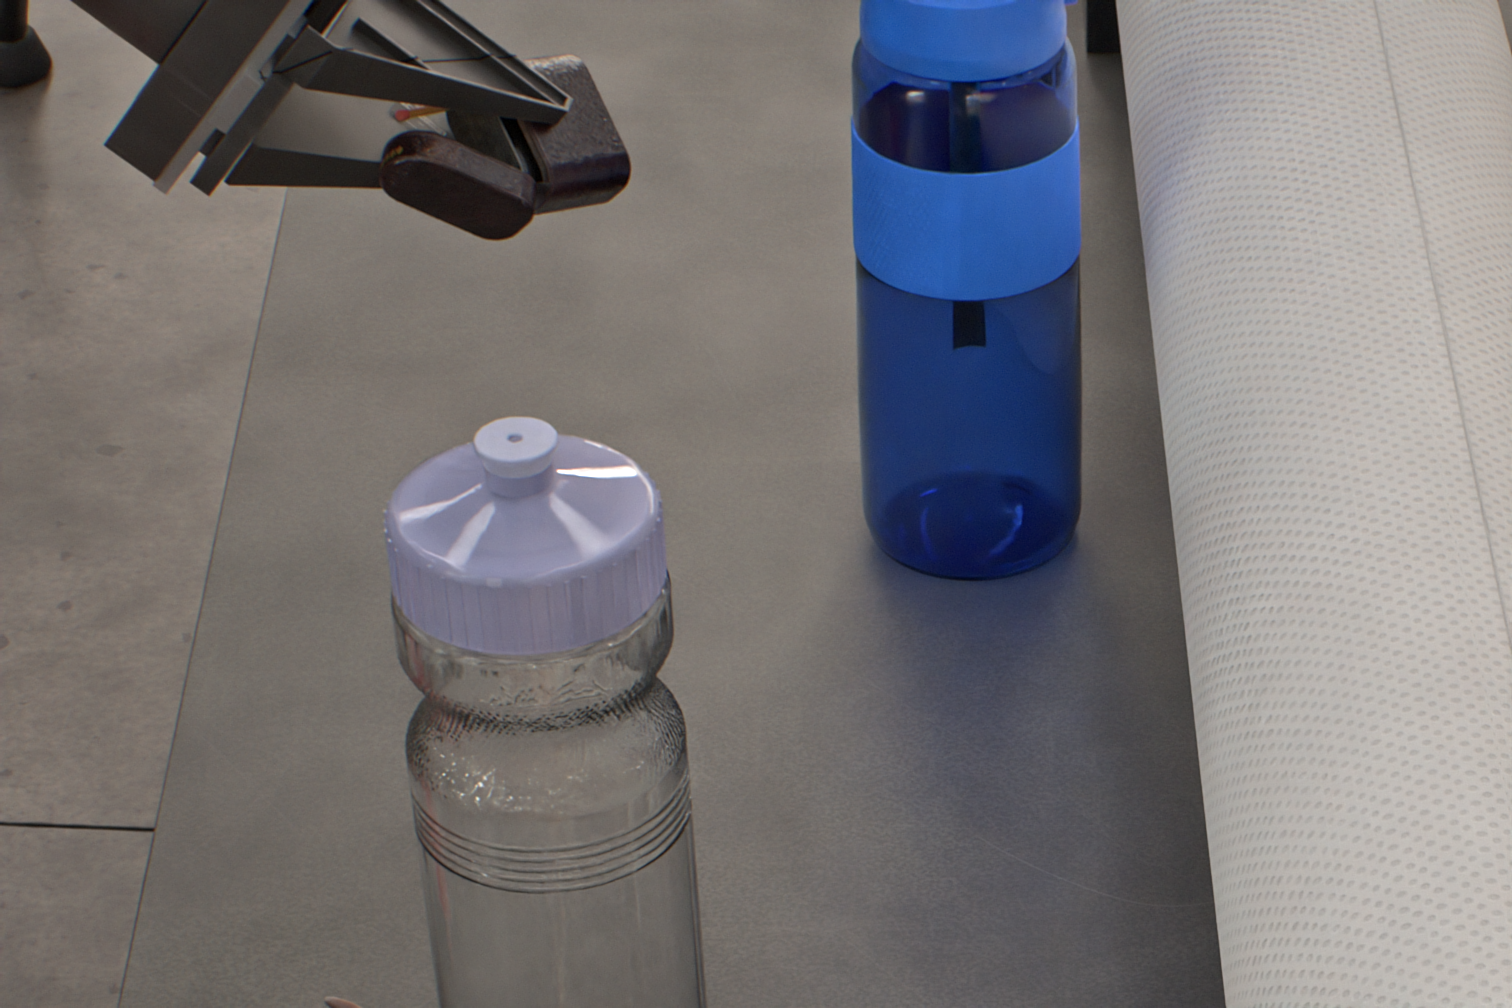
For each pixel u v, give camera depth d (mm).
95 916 2199
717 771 1324
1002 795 1320
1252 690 1133
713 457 1465
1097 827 1309
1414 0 1398
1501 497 1161
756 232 1587
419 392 1491
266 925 1257
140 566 2449
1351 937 1028
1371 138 1314
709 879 1282
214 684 1351
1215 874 1127
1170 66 1412
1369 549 1142
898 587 1407
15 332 2645
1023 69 1296
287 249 1565
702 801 1312
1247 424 1220
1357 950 1023
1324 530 1157
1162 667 1376
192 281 2700
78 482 2515
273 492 1438
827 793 1317
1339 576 1138
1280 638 1136
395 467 1453
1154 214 1373
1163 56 1423
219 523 1423
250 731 1332
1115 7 1695
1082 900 1280
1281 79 1352
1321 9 1382
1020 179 1315
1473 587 1123
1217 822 1130
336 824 1296
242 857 1282
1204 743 1164
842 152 1637
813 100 1669
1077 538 1433
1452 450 1175
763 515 1438
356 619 1382
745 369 1510
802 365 1514
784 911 1271
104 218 2759
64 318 2660
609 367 1508
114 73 2913
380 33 1248
